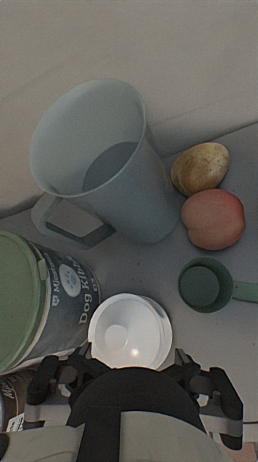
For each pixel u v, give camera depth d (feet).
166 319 1.075
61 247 1.469
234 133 1.271
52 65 0.868
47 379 0.550
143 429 0.256
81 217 1.476
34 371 1.186
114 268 1.308
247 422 0.951
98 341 1.000
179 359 0.754
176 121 1.207
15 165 1.308
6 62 0.835
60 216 1.535
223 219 0.946
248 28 0.861
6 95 0.942
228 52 0.929
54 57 0.845
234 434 0.490
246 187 1.175
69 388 0.653
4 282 0.913
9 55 0.816
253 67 1.004
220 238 0.962
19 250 0.928
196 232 0.996
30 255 0.894
